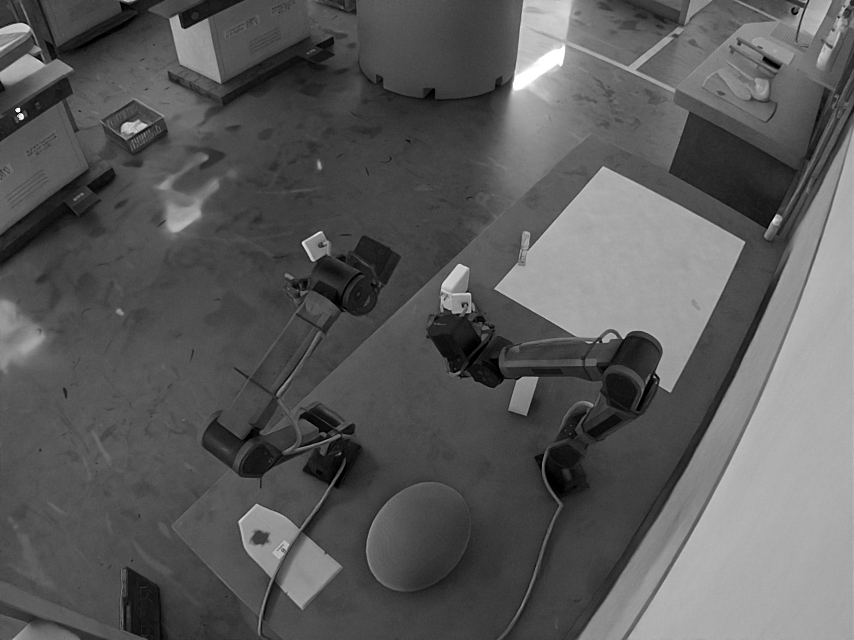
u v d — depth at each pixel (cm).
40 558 173.0
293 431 97.4
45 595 165.4
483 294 143.3
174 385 217.5
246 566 104.2
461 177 288.5
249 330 233.3
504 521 111.1
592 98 335.7
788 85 196.6
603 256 151.5
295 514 110.8
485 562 106.3
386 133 308.5
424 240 263.1
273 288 245.9
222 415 80.2
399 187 283.3
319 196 279.0
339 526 109.8
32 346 225.4
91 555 176.1
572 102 331.8
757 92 188.4
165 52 370.0
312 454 110.4
